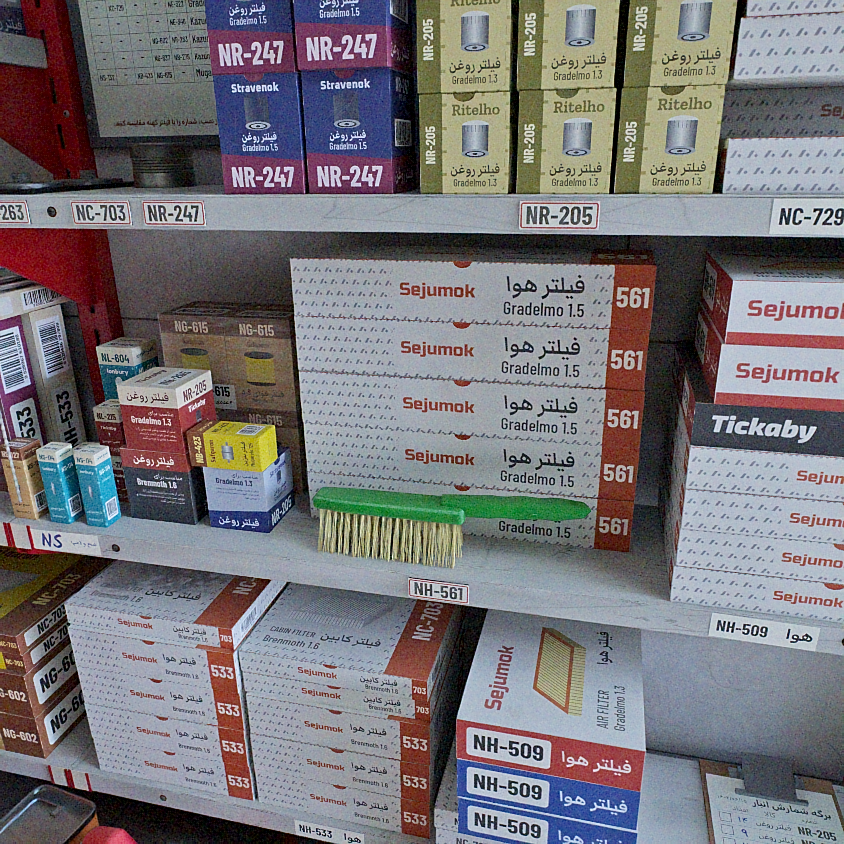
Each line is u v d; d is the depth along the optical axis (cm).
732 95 61.2
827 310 55.0
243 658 83.4
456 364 72.4
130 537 79.5
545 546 76.5
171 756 91.7
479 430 74.1
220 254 90.0
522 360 70.6
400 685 79.0
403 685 78.9
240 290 91.1
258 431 77.4
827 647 64.0
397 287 71.1
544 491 75.0
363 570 73.3
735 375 58.4
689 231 55.0
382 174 59.7
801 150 51.8
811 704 92.0
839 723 91.9
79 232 89.7
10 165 92.8
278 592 94.0
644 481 87.0
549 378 70.6
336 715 82.3
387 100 57.6
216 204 63.4
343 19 55.4
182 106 83.9
